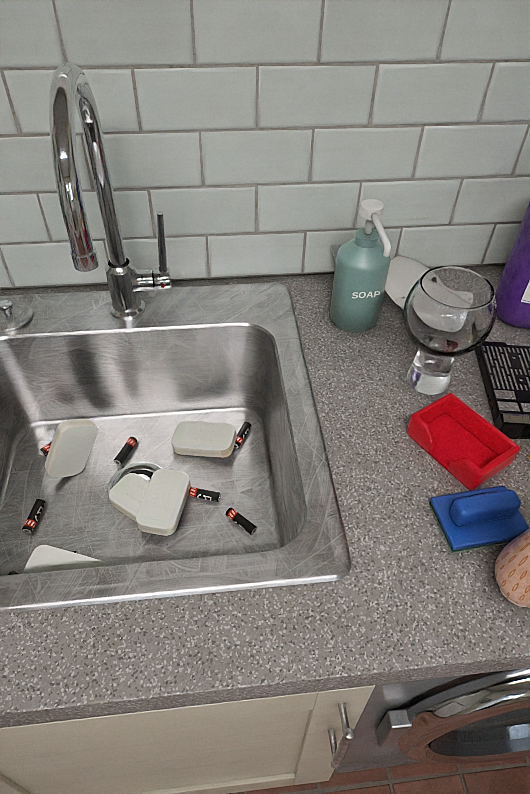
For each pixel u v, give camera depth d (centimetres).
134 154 76.4
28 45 66.1
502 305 85.4
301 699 69.4
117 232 76.6
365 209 72.7
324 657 52.7
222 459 89.2
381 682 54.4
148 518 77.8
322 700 70.6
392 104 75.4
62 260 86.8
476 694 78.5
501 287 85.3
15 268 86.9
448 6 68.1
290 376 77.5
